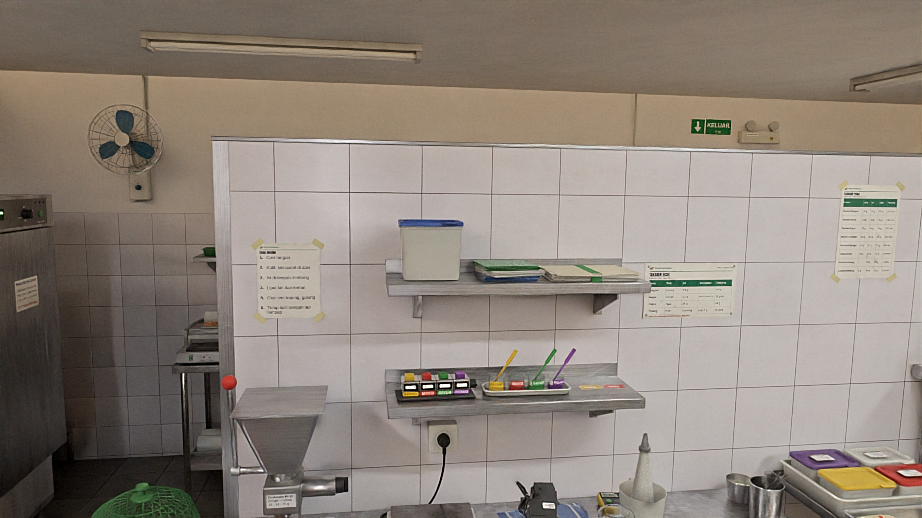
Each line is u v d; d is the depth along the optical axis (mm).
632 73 3657
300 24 2623
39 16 2554
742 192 1949
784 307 2018
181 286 4170
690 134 4567
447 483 1919
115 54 3316
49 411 3172
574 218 1878
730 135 4613
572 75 3753
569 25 2576
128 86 3981
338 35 2811
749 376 2028
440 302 1848
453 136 4322
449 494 1924
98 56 3378
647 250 1925
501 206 1841
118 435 4223
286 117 4145
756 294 1997
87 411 4175
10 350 2827
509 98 4348
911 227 2052
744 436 2052
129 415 4219
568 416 1951
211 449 3833
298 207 1756
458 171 1810
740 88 4155
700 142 4593
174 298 4172
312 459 1847
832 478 1835
